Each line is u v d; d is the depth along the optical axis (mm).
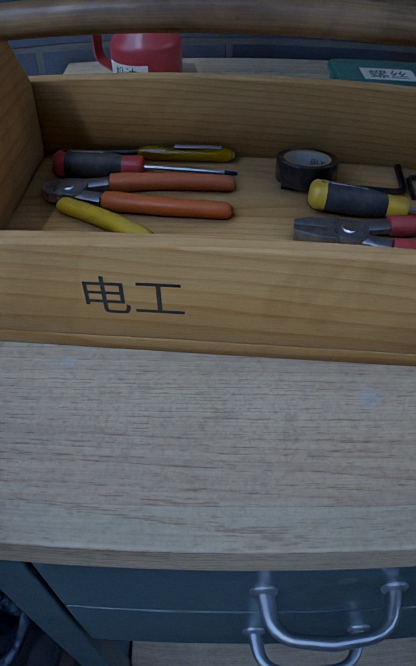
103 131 484
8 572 387
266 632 504
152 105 462
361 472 312
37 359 366
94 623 496
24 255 316
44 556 300
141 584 397
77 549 289
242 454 321
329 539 288
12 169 436
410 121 449
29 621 720
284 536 290
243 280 317
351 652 477
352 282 310
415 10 289
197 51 672
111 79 446
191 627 492
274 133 473
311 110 453
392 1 596
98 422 336
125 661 772
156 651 825
